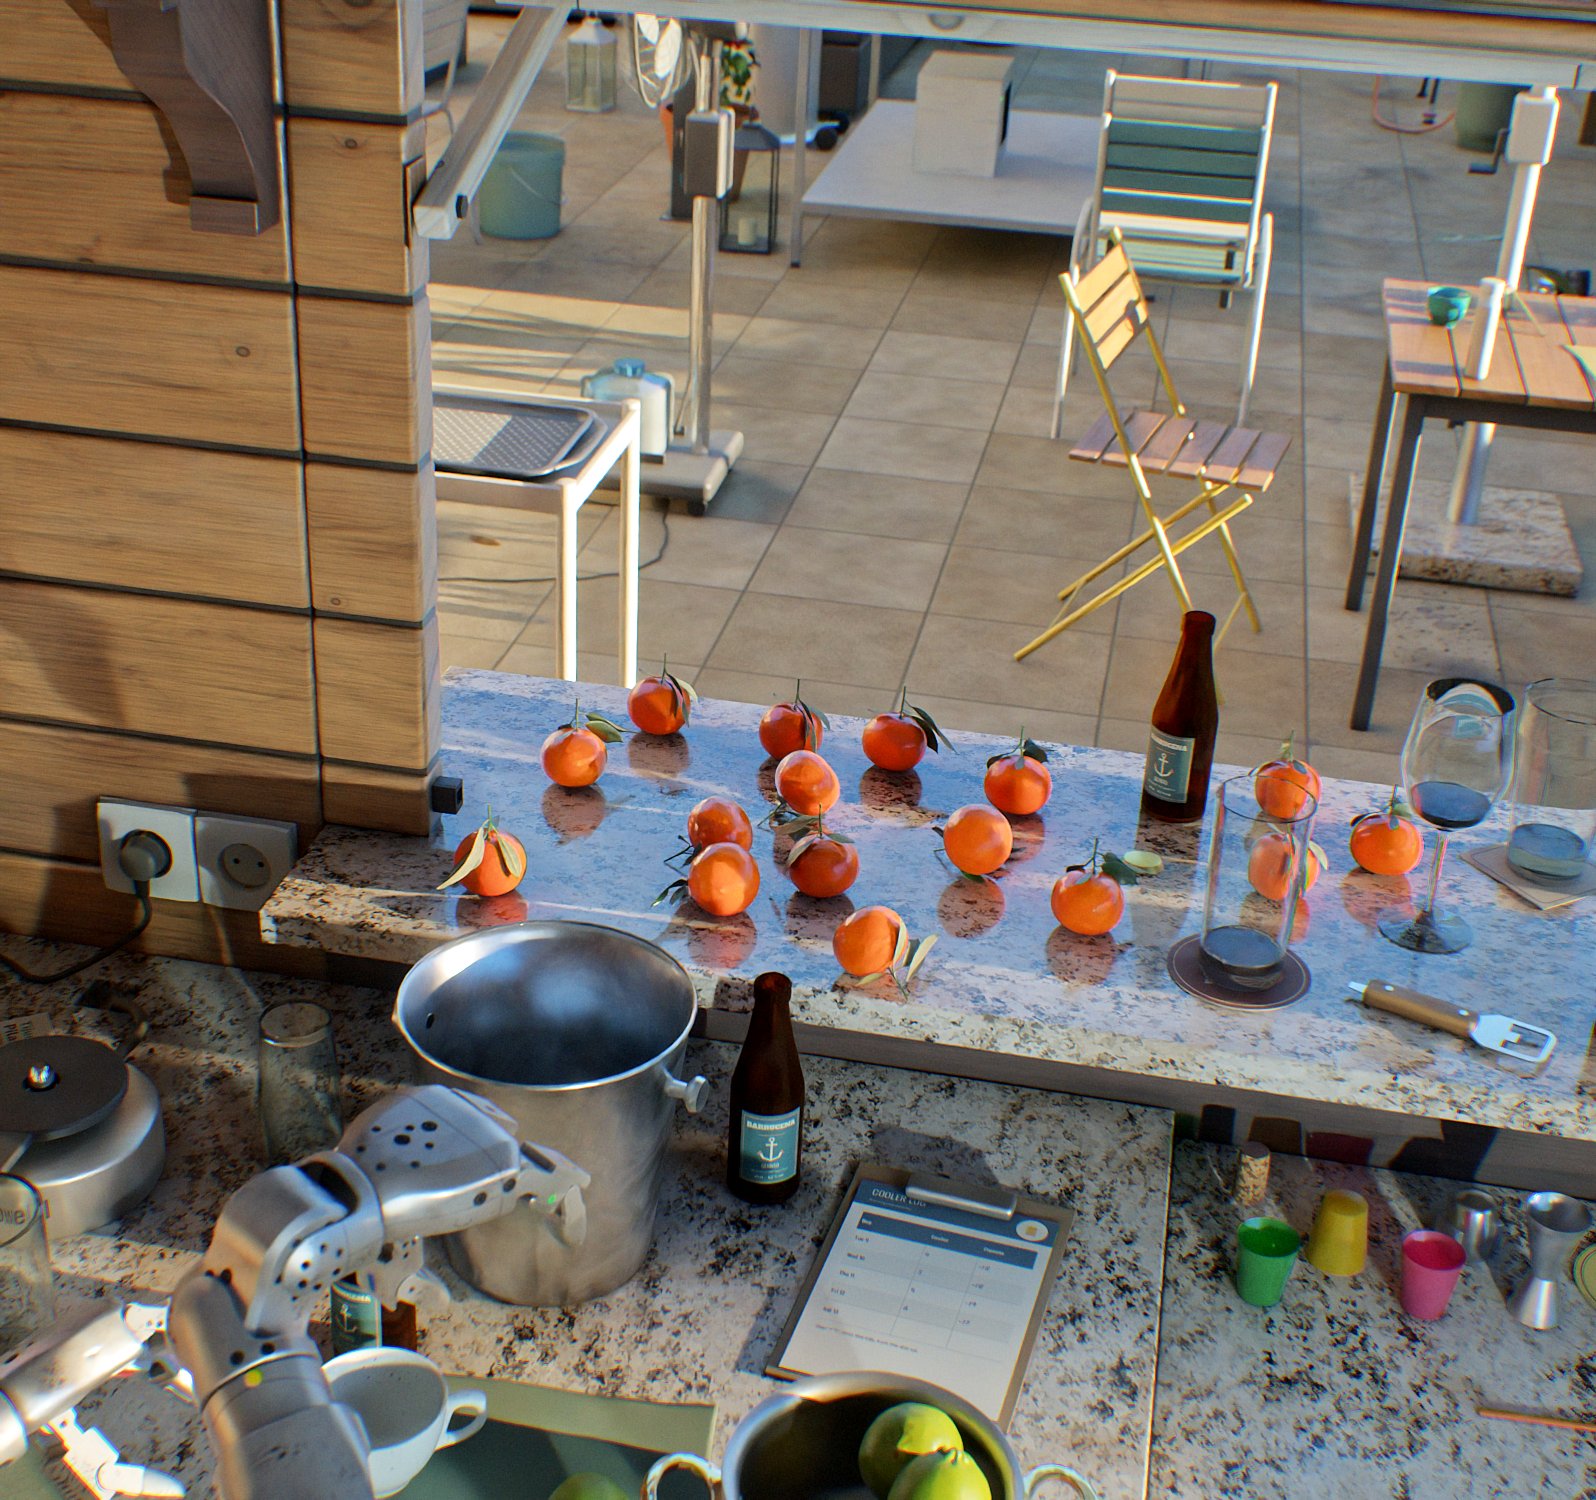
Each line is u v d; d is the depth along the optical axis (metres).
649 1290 1.586
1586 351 4.362
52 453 1.743
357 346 1.655
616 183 8.162
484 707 2.050
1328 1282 1.662
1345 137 9.362
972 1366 1.526
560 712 2.047
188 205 1.633
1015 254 7.539
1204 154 5.538
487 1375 1.505
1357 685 4.462
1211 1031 1.640
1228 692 4.632
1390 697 4.643
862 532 5.315
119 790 1.869
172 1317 1.094
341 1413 1.059
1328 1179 1.769
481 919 1.733
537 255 7.285
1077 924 1.727
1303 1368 1.580
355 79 1.567
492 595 4.906
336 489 1.709
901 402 6.154
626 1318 1.560
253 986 1.898
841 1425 1.398
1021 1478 1.319
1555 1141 1.747
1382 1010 1.674
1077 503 5.539
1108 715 4.515
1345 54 1.515
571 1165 1.209
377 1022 1.859
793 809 1.876
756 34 8.566
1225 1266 1.673
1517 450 6.019
